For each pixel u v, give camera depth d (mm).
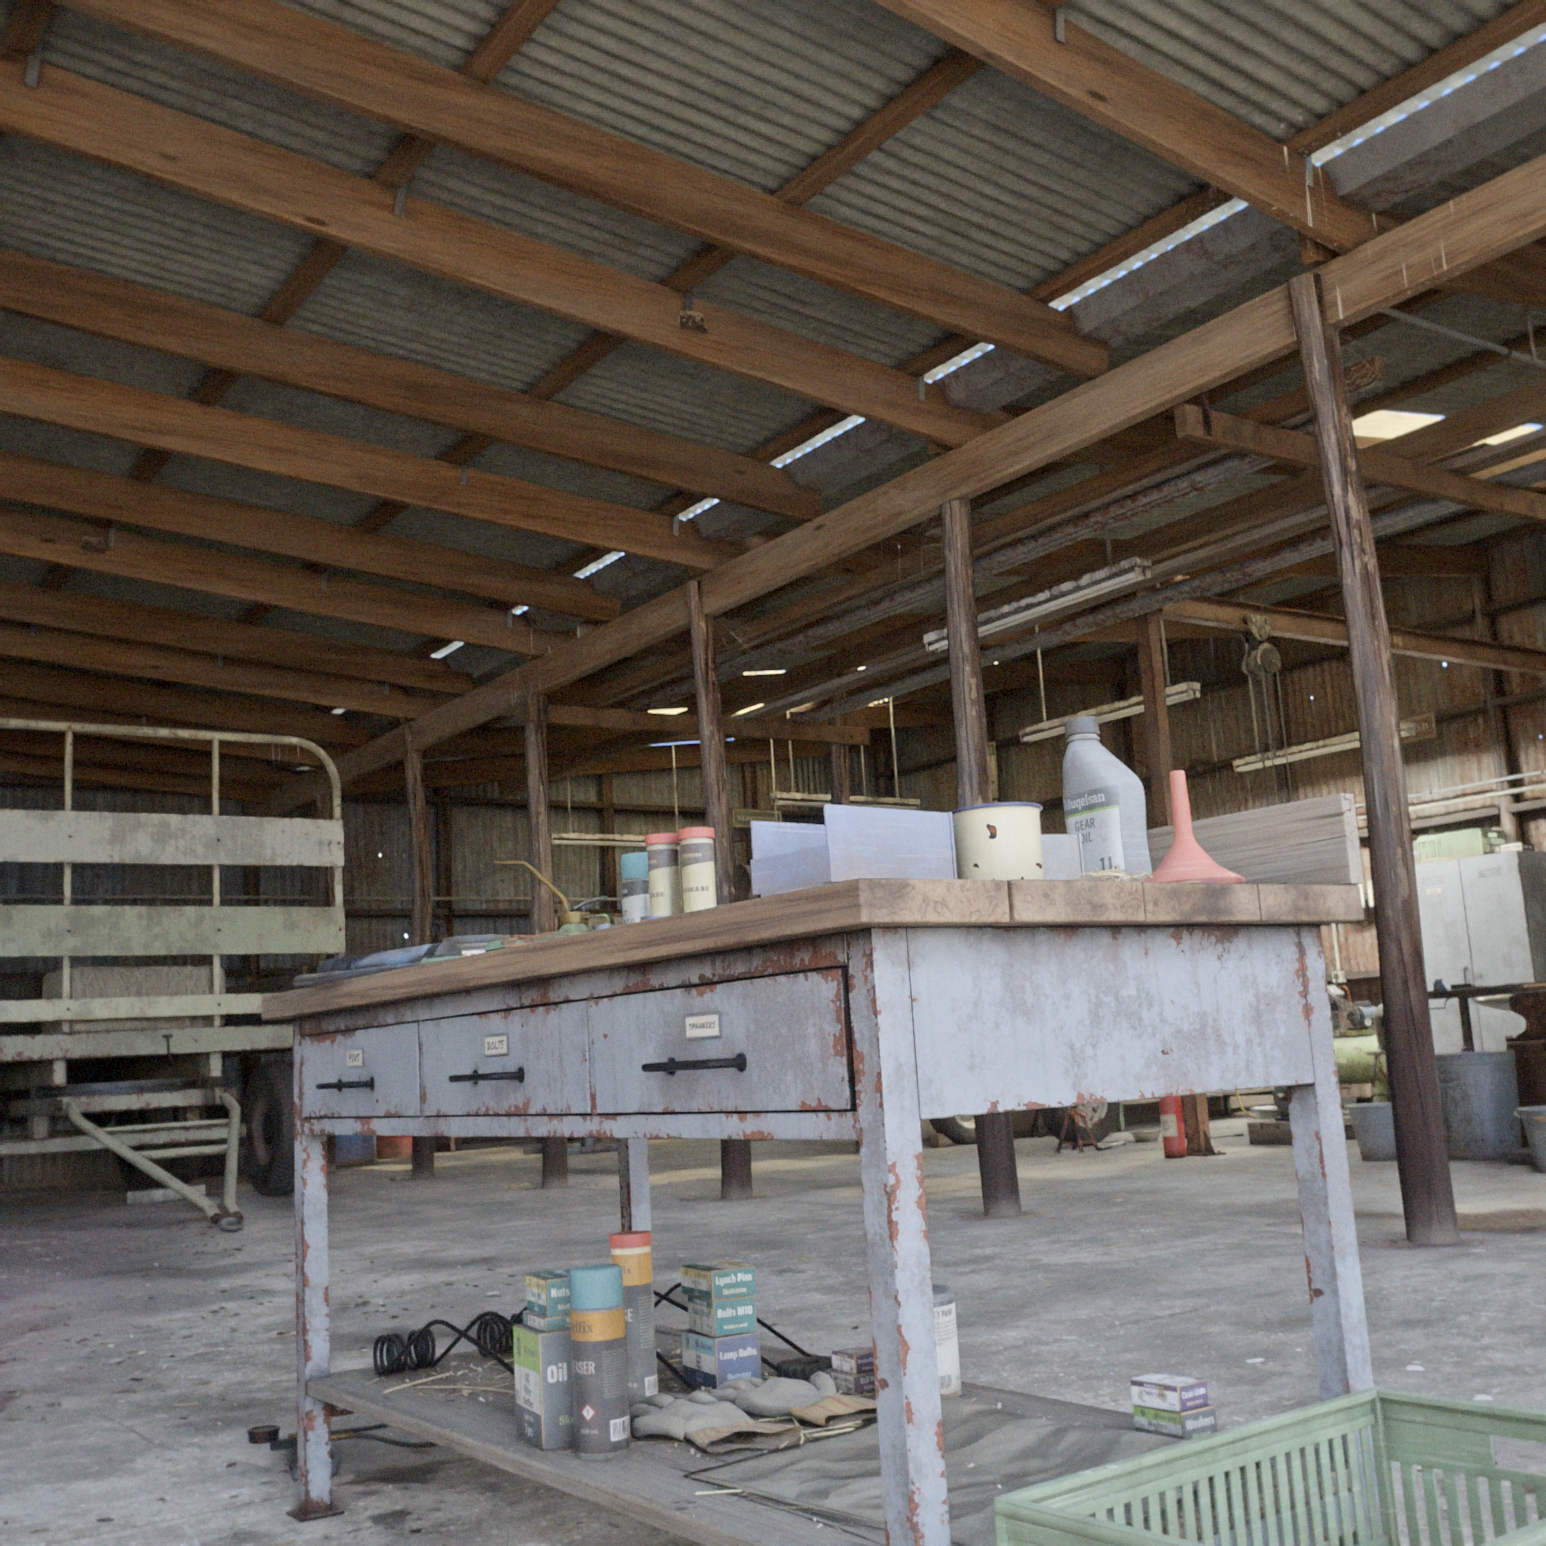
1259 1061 1721
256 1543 2403
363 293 6058
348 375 6313
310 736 11755
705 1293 2322
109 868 13380
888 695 10188
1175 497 6740
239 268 5887
